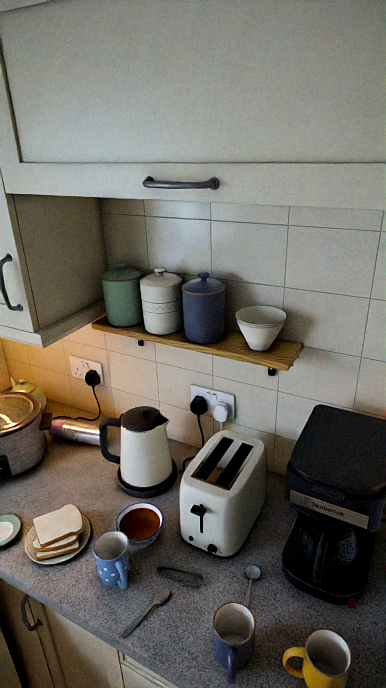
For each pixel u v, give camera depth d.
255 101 0.647
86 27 0.727
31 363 1.697
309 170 0.642
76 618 0.952
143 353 1.387
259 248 1.060
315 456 0.888
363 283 0.975
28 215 1.025
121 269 1.204
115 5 0.689
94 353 1.499
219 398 1.298
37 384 1.734
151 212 1.166
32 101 0.838
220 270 1.135
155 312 1.144
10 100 0.860
